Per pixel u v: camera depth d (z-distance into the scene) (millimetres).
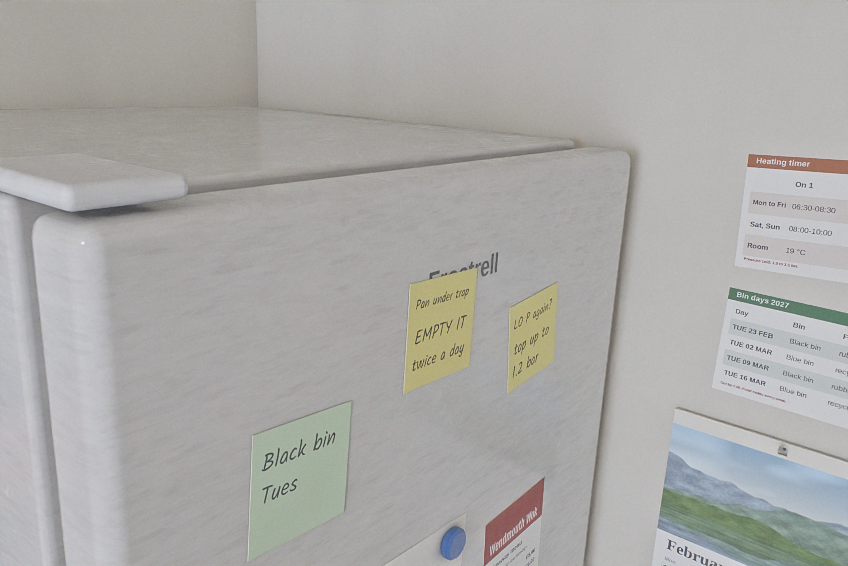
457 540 580
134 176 332
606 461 837
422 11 878
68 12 860
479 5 828
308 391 427
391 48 917
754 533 737
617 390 811
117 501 344
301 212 396
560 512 754
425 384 517
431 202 481
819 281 664
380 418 486
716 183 703
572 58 770
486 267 548
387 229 452
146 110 897
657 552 809
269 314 392
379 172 494
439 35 869
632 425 808
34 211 350
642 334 780
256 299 383
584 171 639
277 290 393
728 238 706
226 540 401
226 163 476
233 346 377
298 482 436
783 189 667
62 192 305
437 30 869
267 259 383
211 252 355
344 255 427
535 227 593
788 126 656
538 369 648
